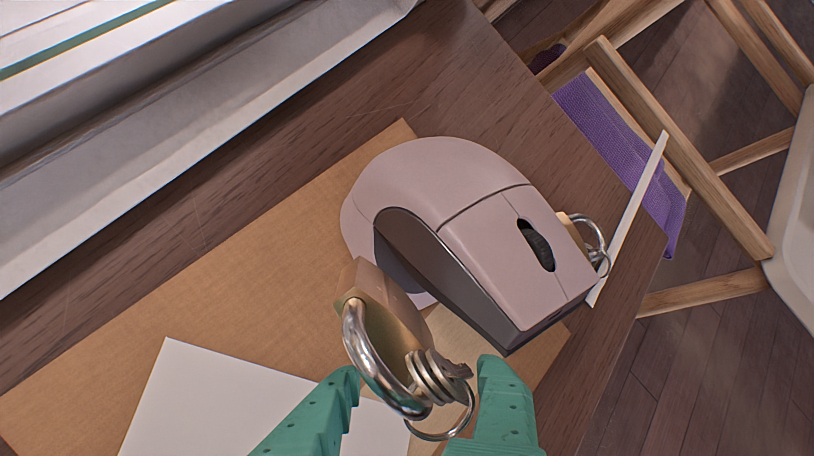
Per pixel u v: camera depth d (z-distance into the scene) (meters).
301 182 0.286
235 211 0.263
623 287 0.389
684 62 2.272
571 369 0.339
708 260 1.889
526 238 0.229
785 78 0.774
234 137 0.276
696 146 2.099
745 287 0.625
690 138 2.096
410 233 0.241
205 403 0.224
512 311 0.214
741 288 0.629
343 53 0.313
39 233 0.209
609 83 0.537
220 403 0.227
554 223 0.244
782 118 2.584
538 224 0.236
